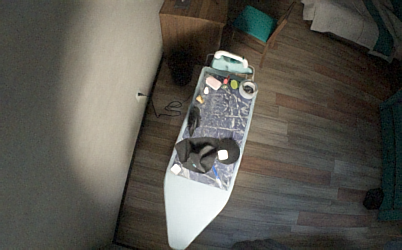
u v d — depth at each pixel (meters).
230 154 1.290
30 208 0.691
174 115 2.314
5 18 0.398
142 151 2.212
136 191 2.104
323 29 2.448
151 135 2.256
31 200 0.697
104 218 1.587
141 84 1.912
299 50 2.574
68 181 0.992
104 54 1.103
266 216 2.028
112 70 1.260
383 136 2.159
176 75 2.438
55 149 0.844
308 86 2.424
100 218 1.501
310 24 2.581
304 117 2.312
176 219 1.208
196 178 1.270
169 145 2.228
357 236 1.901
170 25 1.930
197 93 1.413
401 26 1.991
